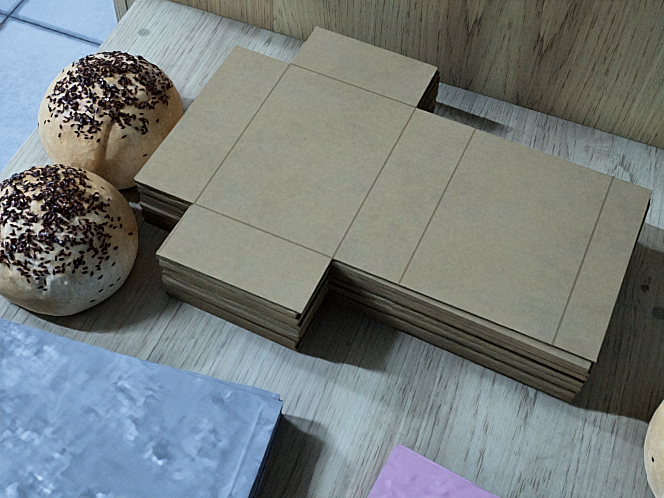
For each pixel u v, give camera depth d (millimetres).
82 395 616
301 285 641
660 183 777
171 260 650
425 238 667
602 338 624
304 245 660
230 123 723
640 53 733
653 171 784
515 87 809
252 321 669
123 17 871
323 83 751
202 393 620
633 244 669
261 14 857
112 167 724
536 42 763
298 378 663
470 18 770
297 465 626
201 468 590
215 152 706
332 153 709
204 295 669
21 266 647
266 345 678
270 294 636
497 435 643
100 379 623
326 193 687
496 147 718
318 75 756
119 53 762
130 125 716
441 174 701
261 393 623
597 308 638
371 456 632
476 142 720
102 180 698
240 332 683
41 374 624
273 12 849
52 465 588
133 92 727
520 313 633
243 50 770
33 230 649
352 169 701
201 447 598
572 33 743
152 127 727
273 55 848
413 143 718
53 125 724
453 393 661
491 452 636
